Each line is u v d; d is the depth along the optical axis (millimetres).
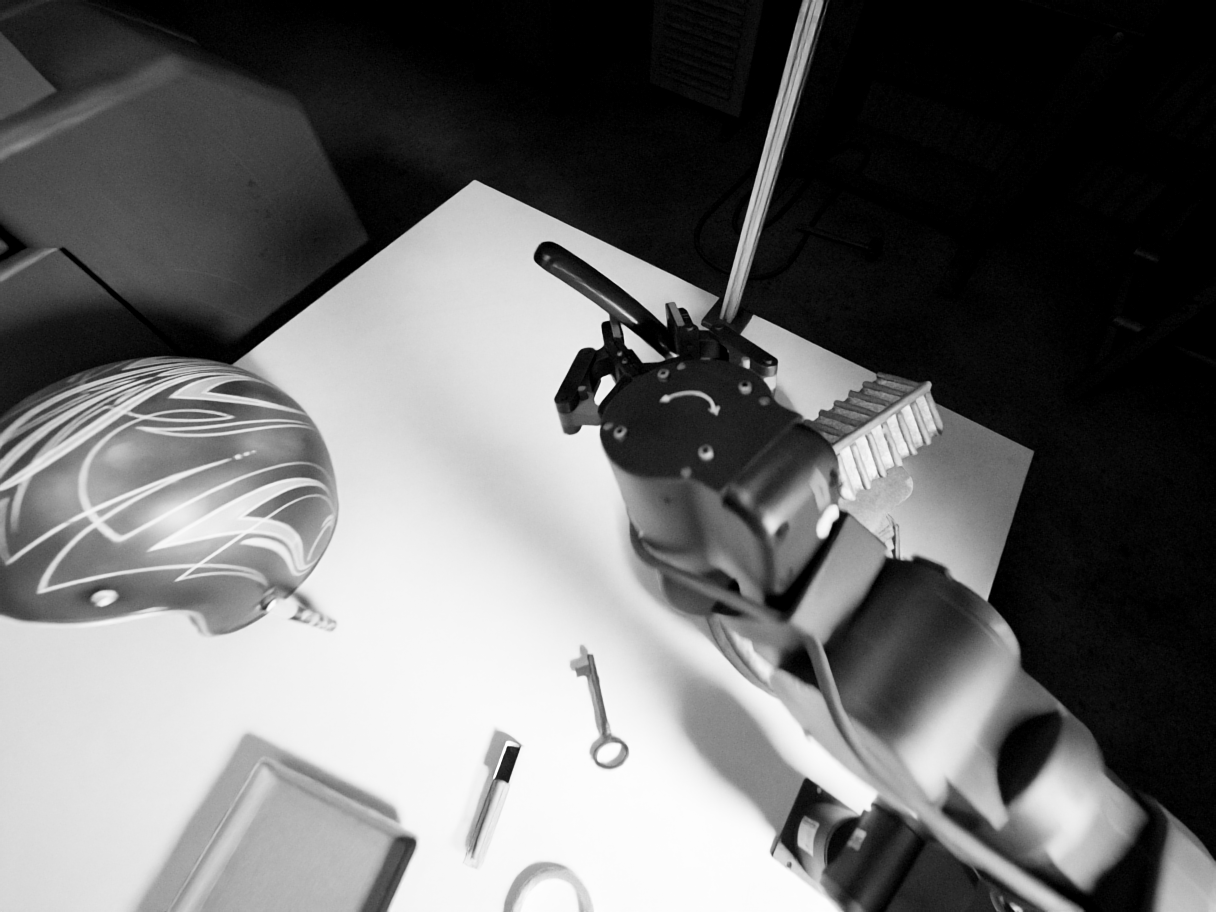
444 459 679
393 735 525
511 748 507
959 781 138
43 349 633
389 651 564
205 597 456
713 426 160
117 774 504
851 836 414
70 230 597
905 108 2172
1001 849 138
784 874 476
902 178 2120
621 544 627
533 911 461
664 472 152
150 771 506
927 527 644
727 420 160
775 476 142
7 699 534
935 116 2130
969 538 637
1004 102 1887
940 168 2158
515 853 481
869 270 1856
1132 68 1713
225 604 482
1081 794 134
